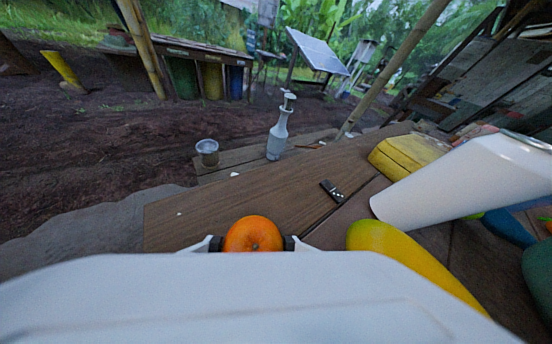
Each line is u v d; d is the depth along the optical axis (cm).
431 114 171.9
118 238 64.4
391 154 28.4
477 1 1885.1
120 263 6.3
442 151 31.1
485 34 139.3
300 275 6.4
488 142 11.9
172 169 97.9
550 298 13.8
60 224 63.1
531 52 282.9
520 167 10.3
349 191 24.4
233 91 202.3
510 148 10.8
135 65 148.1
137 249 63.2
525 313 16.3
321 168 27.3
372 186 27.1
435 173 14.8
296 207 19.4
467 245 21.7
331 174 26.7
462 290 9.7
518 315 15.9
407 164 26.4
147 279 5.5
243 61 172.9
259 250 10.7
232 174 55.1
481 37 136.6
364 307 5.2
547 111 444.5
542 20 335.9
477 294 16.5
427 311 5.1
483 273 18.8
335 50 679.5
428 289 6.0
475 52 141.5
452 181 13.5
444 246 20.5
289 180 22.9
